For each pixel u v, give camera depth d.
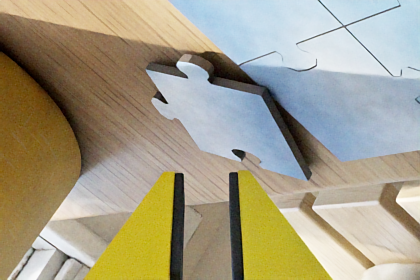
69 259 0.833
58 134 0.255
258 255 0.153
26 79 0.242
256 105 0.186
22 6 0.215
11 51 0.243
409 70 0.151
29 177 0.249
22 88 0.241
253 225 0.161
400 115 0.165
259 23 0.163
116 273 0.149
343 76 0.164
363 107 0.169
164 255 0.153
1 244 0.250
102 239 0.814
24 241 0.266
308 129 0.188
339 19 0.149
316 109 0.179
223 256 0.924
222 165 0.235
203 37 0.183
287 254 0.153
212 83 0.189
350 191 0.408
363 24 0.147
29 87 0.243
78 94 0.245
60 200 0.282
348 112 0.174
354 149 0.185
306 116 0.184
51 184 0.263
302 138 0.198
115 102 0.236
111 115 0.245
